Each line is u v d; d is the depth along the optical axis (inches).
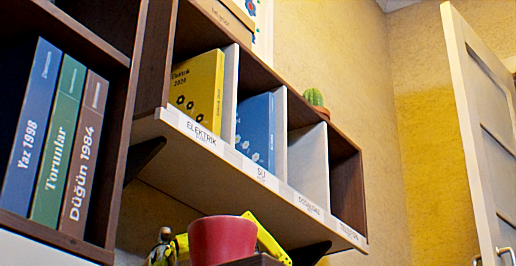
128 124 43.46
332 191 85.11
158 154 58.91
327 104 105.84
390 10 148.17
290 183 77.11
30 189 36.71
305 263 77.54
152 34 57.65
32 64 39.43
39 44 40.33
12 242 32.47
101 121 43.05
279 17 99.67
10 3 39.48
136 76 45.59
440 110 131.06
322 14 115.22
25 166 36.85
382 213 112.70
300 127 80.37
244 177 61.37
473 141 95.40
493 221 90.82
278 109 71.63
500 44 133.07
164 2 59.15
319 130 79.17
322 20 114.41
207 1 65.36
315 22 111.40
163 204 64.42
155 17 58.62
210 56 64.44
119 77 45.40
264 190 63.82
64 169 39.21
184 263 64.60
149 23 58.54
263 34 92.62
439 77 134.88
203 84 62.98
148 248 60.85
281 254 55.21
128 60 45.60
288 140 80.23
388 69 138.67
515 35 132.74
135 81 45.35
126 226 59.22
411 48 141.13
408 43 142.08
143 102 53.95
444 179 123.58
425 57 138.61
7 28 41.19
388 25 146.61
